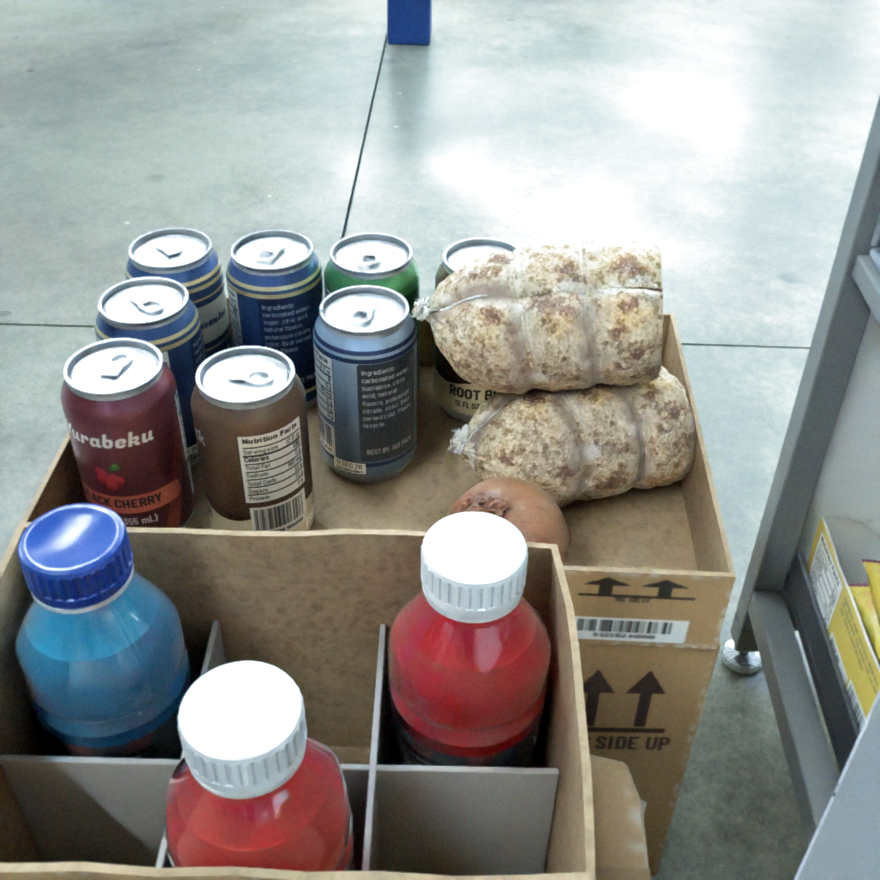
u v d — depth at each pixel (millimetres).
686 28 2318
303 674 548
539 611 515
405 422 684
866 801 129
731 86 2042
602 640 608
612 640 607
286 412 591
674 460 666
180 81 2019
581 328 609
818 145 1825
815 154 1795
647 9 2422
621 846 548
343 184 1673
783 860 783
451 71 2080
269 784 364
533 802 472
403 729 475
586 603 589
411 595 509
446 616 431
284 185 1667
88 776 465
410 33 2184
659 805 714
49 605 428
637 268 611
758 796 826
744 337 1342
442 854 501
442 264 712
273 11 2369
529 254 629
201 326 721
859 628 715
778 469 802
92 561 421
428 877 356
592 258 620
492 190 1663
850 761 135
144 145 1782
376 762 460
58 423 1183
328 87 2003
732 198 1655
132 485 618
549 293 615
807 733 750
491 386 640
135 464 609
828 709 748
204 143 1791
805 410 745
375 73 2065
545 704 517
